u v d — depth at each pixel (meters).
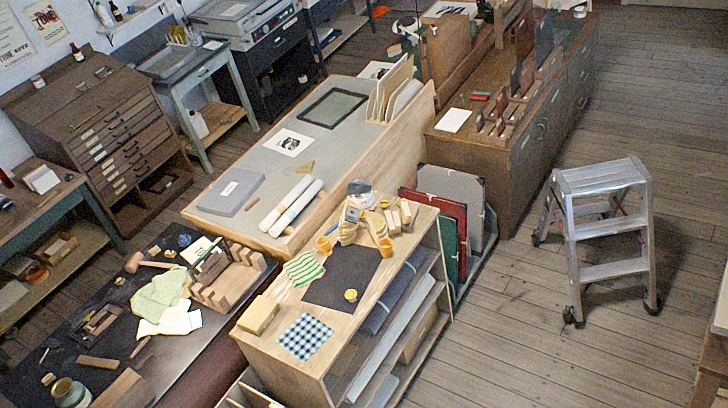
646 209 2.879
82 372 2.455
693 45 4.927
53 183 3.845
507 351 3.131
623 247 3.493
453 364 3.139
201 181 4.894
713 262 3.287
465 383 3.042
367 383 2.741
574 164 4.124
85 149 3.965
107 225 4.175
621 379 2.889
